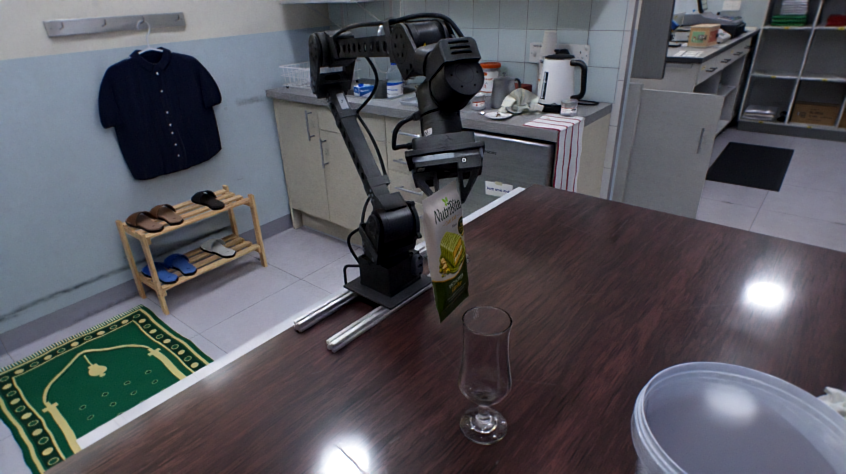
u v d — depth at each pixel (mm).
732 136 4833
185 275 2521
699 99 2594
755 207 3347
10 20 1965
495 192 2131
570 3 2196
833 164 4031
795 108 4726
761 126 4887
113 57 2273
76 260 2371
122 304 2571
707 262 1142
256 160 2995
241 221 3024
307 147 2902
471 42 632
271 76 2927
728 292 1031
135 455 718
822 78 4467
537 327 950
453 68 624
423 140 665
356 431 742
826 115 4602
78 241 2357
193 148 2626
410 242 1000
